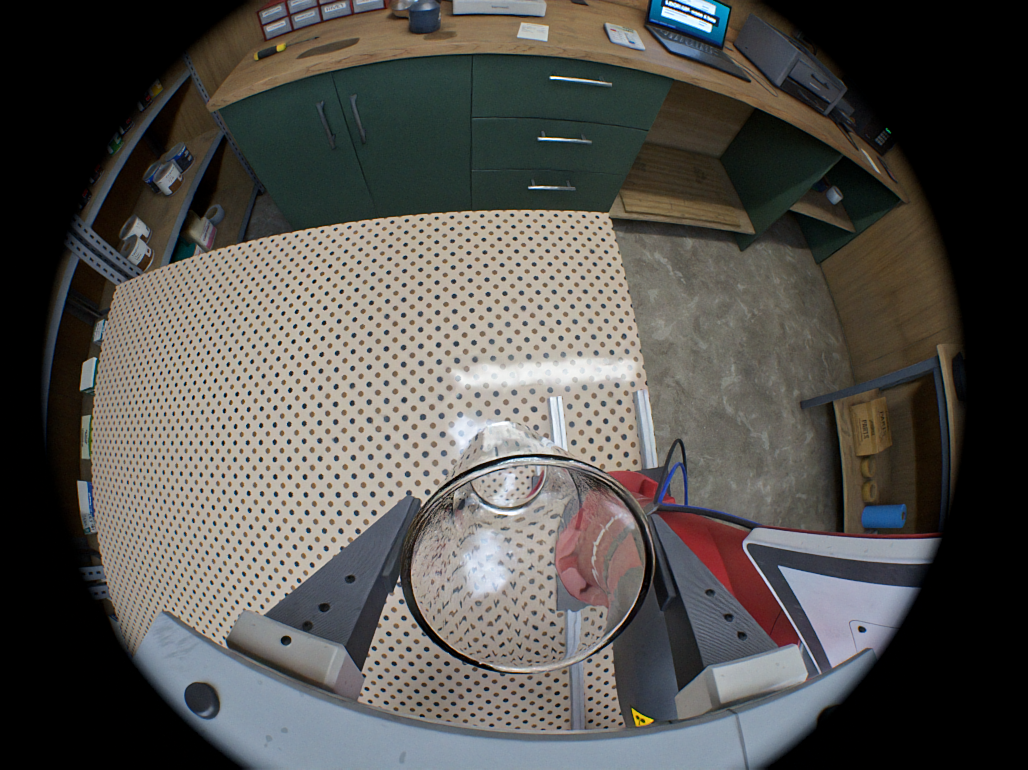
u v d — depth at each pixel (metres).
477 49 0.613
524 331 0.590
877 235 1.154
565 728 0.435
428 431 0.541
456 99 0.773
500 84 0.736
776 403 1.436
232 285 0.571
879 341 1.298
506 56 0.648
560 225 0.647
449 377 0.563
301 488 0.504
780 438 1.398
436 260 0.609
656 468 0.527
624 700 0.166
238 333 0.551
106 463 0.455
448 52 0.612
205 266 0.577
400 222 0.624
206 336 0.544
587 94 0.773
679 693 0.057
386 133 0.852
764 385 1.451
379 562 0.081
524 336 0.588
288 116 0.695
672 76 0.668
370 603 0.072
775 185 1.243
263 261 0.587
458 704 0.438
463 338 0.579
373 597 0.074
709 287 1.544
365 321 0.574
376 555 0.083
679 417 1.380
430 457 0.533
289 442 0.518
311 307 0.573
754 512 1.308
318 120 0.744
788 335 1.534
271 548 0.475
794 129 0.987
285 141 0.778
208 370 0.530
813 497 1.343
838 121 0.758
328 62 0.563
